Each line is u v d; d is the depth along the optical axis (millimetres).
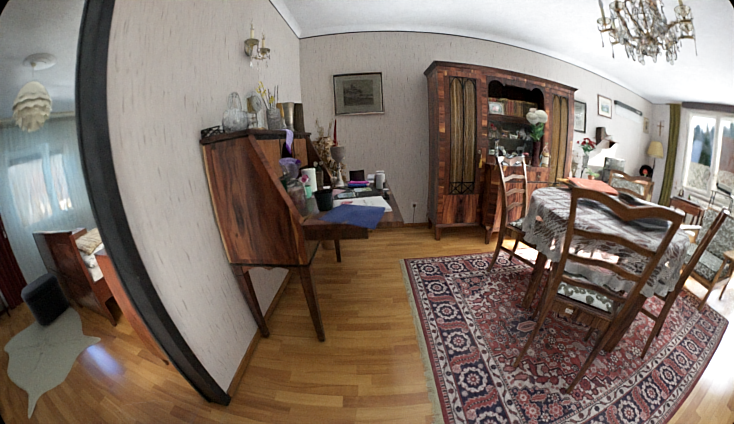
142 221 525
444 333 1240
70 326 758
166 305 589
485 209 2272
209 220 916
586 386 628
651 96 1857
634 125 2249
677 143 1596
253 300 1135
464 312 1391
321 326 1195
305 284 1072
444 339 1195
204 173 879
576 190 556
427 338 1219
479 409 734
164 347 595
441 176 2239
